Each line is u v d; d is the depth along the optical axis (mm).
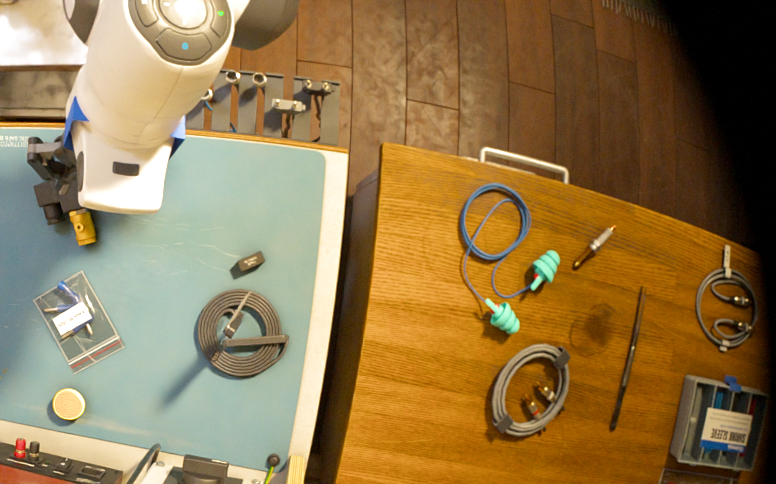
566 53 958
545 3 943
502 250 589
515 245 572
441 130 1154
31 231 809
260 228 700
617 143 955
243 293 717
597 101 953
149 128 454
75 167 604
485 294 609
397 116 1189
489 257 590
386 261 651
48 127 771
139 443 819
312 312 700
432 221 618
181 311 760
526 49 1005
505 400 622
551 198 546
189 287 749
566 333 572
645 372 528
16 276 832
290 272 698
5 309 848
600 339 551
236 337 741
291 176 671
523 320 594
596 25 893
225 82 676
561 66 974
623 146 949
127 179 493
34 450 831
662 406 522
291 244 690
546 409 600
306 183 666
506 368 602
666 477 530
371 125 1220
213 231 722
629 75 887
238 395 755
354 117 1231
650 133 901
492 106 1085
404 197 625
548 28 961
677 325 493
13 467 818
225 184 703
